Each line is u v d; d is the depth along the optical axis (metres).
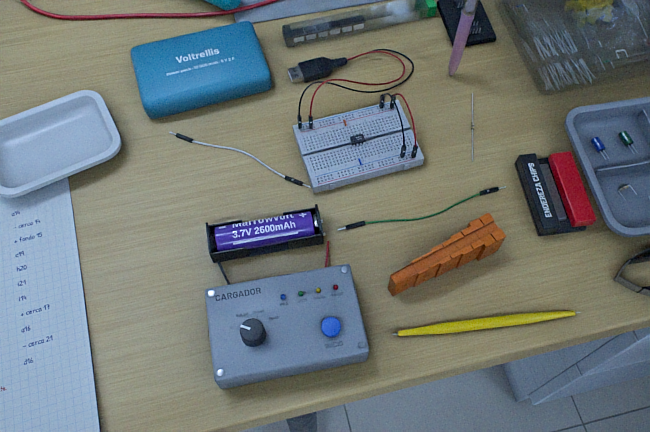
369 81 0.488
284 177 0.446
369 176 0.444
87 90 0.464
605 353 0.771
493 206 0.438
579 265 0.418
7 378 0.380
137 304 0.403
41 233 0.425
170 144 0.460
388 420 1.093
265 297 0.379
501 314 0.402
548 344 0.395
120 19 0.515
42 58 0.496
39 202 0.436
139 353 0.389
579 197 0.428
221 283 0.410
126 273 0.413
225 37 0.480
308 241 0.416
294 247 0.420
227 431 0.383
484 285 0.411
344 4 0.523
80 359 0.384
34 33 0.508
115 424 0.370
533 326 0.399
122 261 0.417
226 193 0.441
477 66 0.496
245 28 0.484
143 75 0.462
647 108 0.465
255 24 0.514
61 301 0.402
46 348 0.388
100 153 0.453
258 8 0.520
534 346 0.393
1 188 0.425
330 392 0.379
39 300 0.403
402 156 0.443
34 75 0.488
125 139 0.462
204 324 0.398
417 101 0.479
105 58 0.496
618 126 0.468
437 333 0.393
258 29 0.512
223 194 0.441
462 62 0.497
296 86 0.485
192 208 0.436
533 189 0.430
